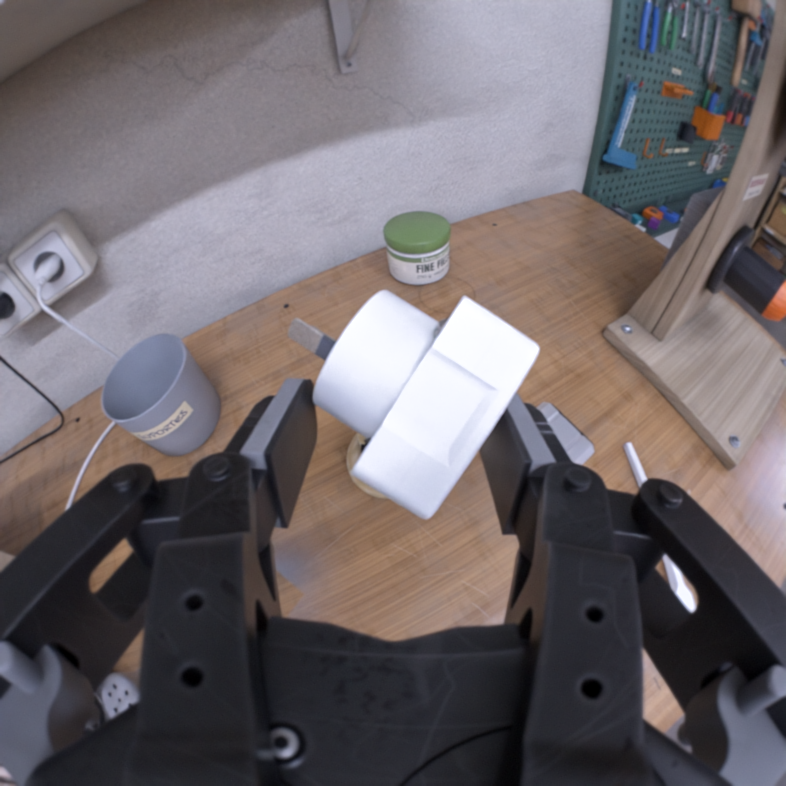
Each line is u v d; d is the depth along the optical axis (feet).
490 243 1.670
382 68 1.102
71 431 1.287
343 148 1.322
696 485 0.898
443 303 1.448
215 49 0.789
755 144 0.488
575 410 1.111
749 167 0.543
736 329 1.157
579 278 1.476
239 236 1.401
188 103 0.894
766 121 0.420
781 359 1.034
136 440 1.222
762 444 0.916
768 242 5.149
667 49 1.288
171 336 1.097
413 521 0.974
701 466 0.928
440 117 1.382
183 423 1.054
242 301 1.650
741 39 1.124
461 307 0.255
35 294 0.917
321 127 1.208
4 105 0.486
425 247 1.351
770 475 0.847
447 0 0.925
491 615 0.805
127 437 1.235
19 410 1.272
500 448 0.272
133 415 1.129
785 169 0.625
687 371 1.073
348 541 0.958
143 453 1.185
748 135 0.492
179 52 0.736
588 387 1.154
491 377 0.256
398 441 0.262
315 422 0.345
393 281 1.560
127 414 1.092
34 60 0.444
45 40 0.370
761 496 0.818
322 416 1.201
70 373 1.354
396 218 1.466
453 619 0.811
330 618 0.840
